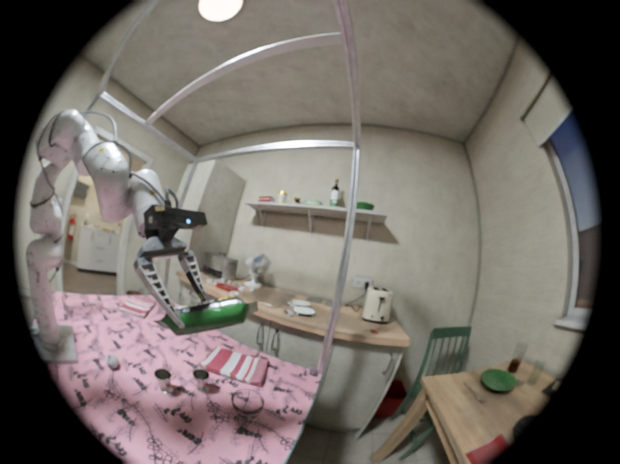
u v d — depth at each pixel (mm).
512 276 530
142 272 159
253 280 1280
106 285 1270
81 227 982
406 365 984
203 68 831
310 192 1515
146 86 767
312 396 375
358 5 276
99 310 282
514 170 501
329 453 370
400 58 628
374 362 624
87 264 1104
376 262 1252
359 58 750
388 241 1256
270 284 1445
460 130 1030
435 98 850
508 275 574
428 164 1262
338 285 569
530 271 362
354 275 1278
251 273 1304
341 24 159
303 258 1413
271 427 218
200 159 940
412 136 1351
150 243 189
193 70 819
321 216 1443
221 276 1175
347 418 557
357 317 907
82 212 1078
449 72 528
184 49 533
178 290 1031
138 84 672
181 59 633
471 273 982
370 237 1302
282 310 852
